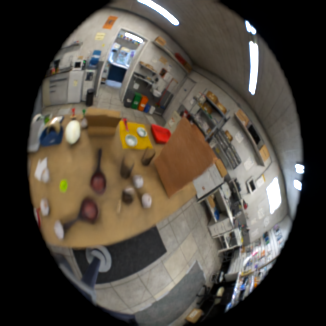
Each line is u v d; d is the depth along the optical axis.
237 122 1.539
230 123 1.705
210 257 1.202
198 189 2.084
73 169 0.226
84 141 0.330
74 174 0.223
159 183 0.548
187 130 0.399
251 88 0.665
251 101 0.964
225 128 1.835
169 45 1.514
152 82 2.470
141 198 0.417
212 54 0.990
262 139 0.970
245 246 0.911
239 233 1.051
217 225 1.533
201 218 1.844
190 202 1.939
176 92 3.103
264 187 0.898
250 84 0.648
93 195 0.261
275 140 0.544
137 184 0.410
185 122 0.402
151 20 0.606
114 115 0.336
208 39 0.620
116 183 0.371
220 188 1.699
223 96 1.738
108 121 0.360
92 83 1.189
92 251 0.360
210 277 0.770
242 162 1.495
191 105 2.629
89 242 0.141
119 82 3.108
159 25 0.802
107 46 0.781
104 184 0.317
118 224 0.274
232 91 1.480
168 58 1.916
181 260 0.958
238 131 1.546
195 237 1.409
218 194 1.982
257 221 0.872
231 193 1.674
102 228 0.218
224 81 1.579
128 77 2.001
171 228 1.282
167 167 0.525
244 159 1.449
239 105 1.387
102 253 0.447
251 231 0.942
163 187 0.550
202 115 2.354
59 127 0.154
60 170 0.157
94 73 1.026
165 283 0.570
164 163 0.545
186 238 1.299
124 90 2.215
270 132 0.677
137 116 2.548
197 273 0.832
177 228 1.343
